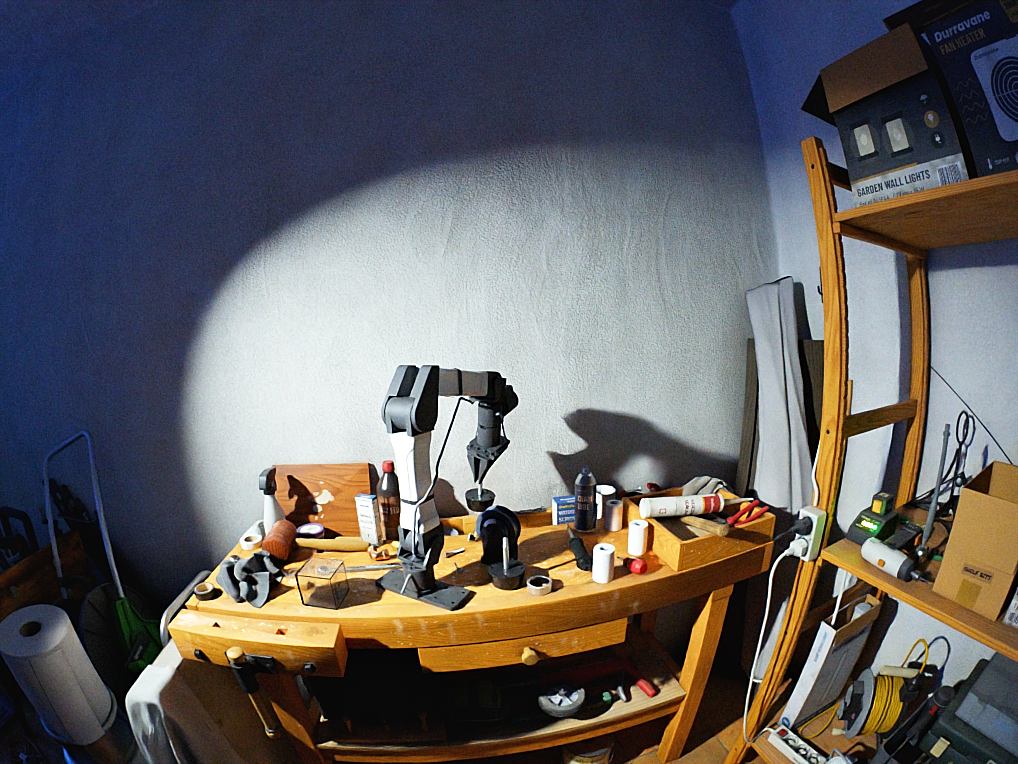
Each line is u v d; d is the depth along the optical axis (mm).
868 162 542
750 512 892
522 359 1201
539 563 877
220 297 1043
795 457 1045
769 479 1082
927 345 713
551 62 1133
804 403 1157
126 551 1011
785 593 932
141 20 822
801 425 1066
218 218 1024
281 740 721
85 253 932
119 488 1004
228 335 1057
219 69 946
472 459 996
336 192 1082
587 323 1224
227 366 1062
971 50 202
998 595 235
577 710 770
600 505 1118
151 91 905
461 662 708
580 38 1130
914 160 431
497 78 1113
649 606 764
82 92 816
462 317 1166
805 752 566
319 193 1075
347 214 1093
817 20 800
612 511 1003
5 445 871
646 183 1226
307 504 1082
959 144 320
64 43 689
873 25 595
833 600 740
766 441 1129
